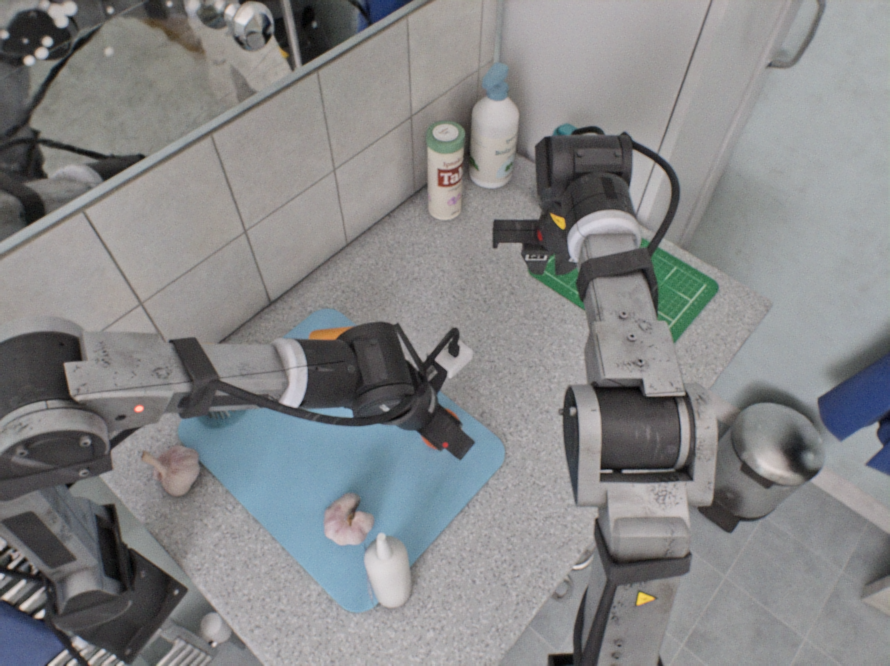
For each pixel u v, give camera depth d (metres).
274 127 0.779
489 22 0.987
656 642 0.482
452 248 1.033
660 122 0.940
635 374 0.448
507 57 1.059
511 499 0.807
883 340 1.340
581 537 0.782
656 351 0.459
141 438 0.848
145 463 0.829
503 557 0.768
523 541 0.779
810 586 1.583
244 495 0.804
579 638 0.514
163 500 0.803
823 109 1.137
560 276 0.999
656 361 0.454
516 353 0.925
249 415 0.864
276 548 0.772
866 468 1.590
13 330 0.428
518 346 0.932
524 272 1.007
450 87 1.004
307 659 0.707
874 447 1.532
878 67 1.041
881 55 1.028
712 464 0.441
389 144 0.968
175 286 0.803
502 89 0.981
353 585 0.746
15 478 0.408
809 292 1.387
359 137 0.907
